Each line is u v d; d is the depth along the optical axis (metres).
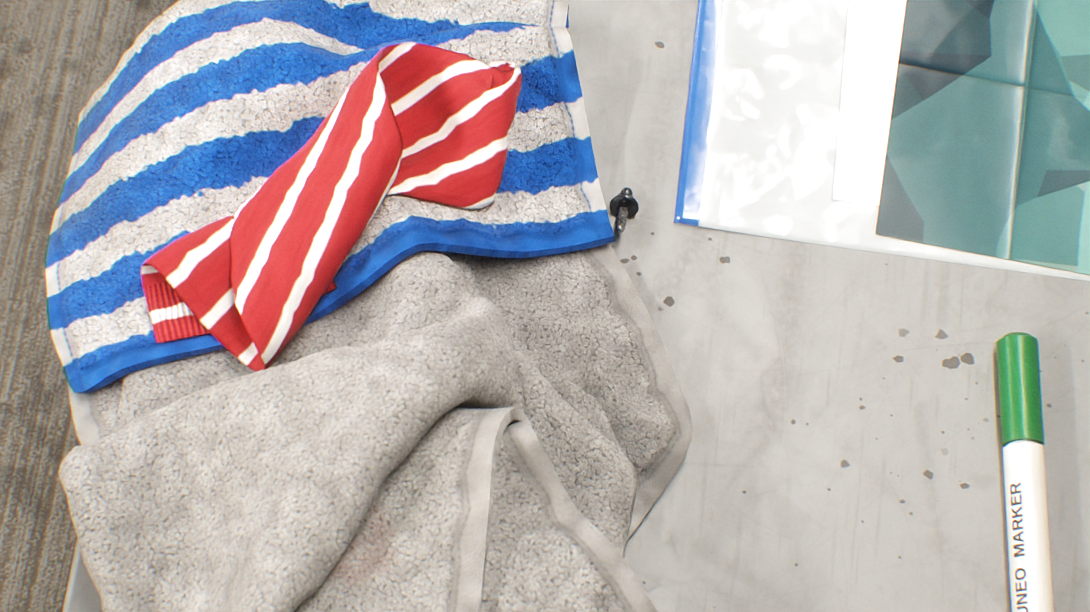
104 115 0.870
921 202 0.856
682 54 0.873
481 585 0.721
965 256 0.850
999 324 0.841
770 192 0.854
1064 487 0.820
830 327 0.837
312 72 0.823
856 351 0.834
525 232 0.828
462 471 0.735
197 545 0.756
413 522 0.732
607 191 0.850
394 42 0.835
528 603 0.726
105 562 0.747
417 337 0.755
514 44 0.843
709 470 0.813
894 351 0.835
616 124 0.861
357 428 0.730
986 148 0.866
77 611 0.780
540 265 0.833
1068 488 0.820
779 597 0.798
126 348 0.796
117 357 0.795
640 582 0.797
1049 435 0.827
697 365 0.828
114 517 0.750
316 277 0.790
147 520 0.755
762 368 0.829
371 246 0.805
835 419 0.824
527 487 0.744
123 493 0.754
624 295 0.831
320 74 0.824
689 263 0.842
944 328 0.839
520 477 0.744
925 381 0.831
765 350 0.832
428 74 0.834
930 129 0.868
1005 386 0.821
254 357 0.794
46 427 1.733
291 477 0.728
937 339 0.838
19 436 1.729
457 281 0.801
